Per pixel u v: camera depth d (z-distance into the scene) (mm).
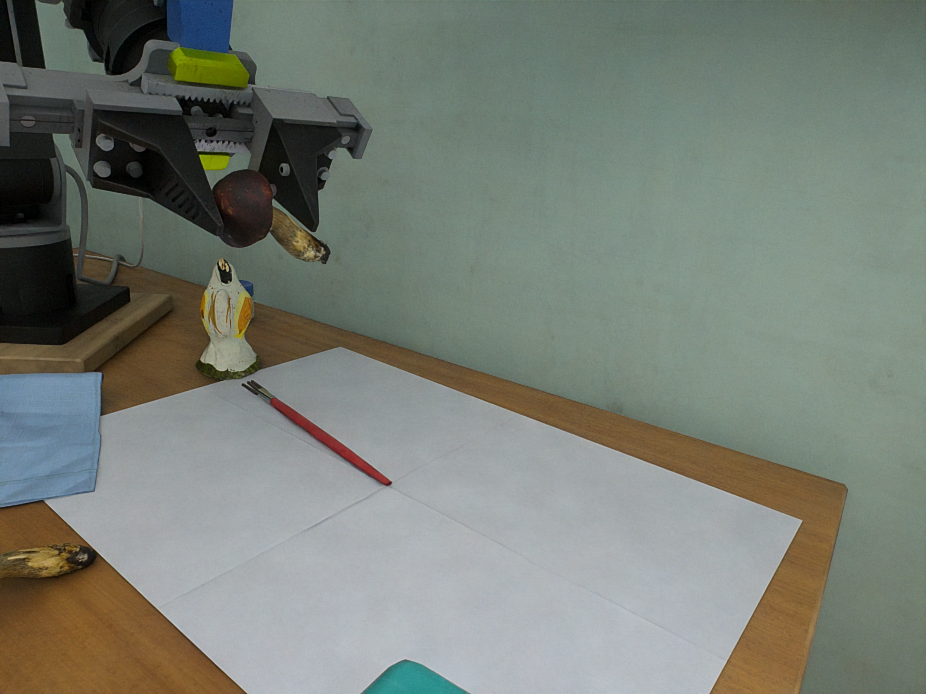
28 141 535
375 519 372
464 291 626
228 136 337
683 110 476
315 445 449
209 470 409
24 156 534
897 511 458
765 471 458
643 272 522
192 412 483
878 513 466
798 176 445
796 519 401
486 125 570
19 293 560
